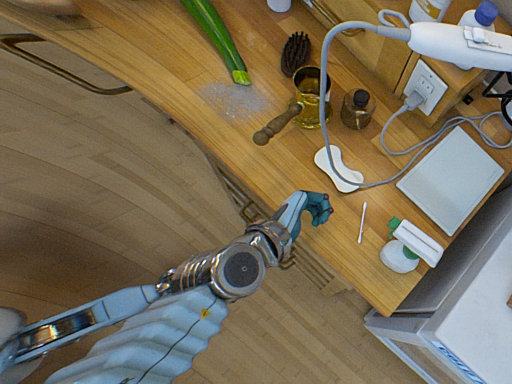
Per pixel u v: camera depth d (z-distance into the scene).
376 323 1.048
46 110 1.206
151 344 0.376
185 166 1.258
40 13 0.620
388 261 0.666
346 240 0.686
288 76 0.736
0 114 1.184
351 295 1.342
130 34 0.657
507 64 0.402
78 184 1.164
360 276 0.676
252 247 0.470
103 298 0.919
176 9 0.697
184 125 0.638
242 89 0.695
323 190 0.698
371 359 1.300
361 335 1.313
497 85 0.924
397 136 0.795
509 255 0.701
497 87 0.929
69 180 1.163
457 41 0.362
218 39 0.679
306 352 1.227
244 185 0.729
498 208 0.966
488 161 0.858
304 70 0.653
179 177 1.241
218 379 1.124
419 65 0.693
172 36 0.678
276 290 1.250
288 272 1.283
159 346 0.379
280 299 1.246
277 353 1.194
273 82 0.724
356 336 1.305
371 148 0.763
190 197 1.235
